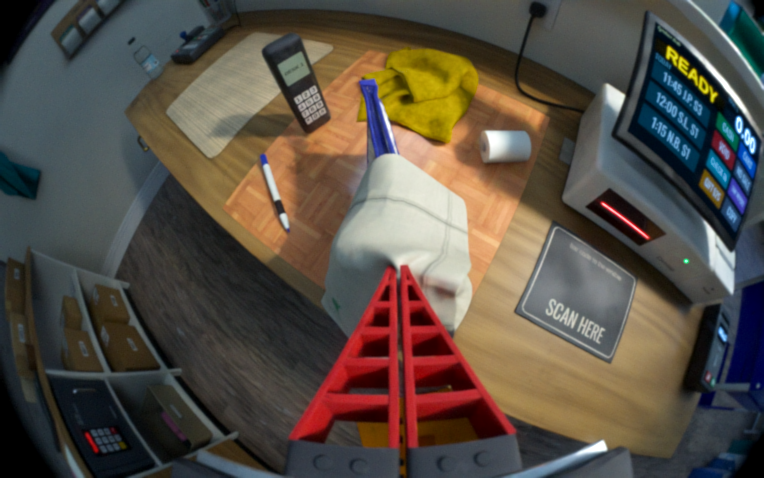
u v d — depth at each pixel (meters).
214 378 0.912
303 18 0.526
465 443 0.052
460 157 0.331
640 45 0.136
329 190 0.329
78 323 0.521
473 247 0.290
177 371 0.888
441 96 0.343
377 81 0.373
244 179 0.348
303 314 1.004
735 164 0.100
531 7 0.283
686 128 0.133
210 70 0.485
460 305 0.268
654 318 0.231
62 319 0.449
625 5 0.182
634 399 0.196
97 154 0.772
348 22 0.487
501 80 0.383
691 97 0.119
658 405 0.179
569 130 0.340
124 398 0.539
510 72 0.390
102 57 0.510
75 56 0.333
